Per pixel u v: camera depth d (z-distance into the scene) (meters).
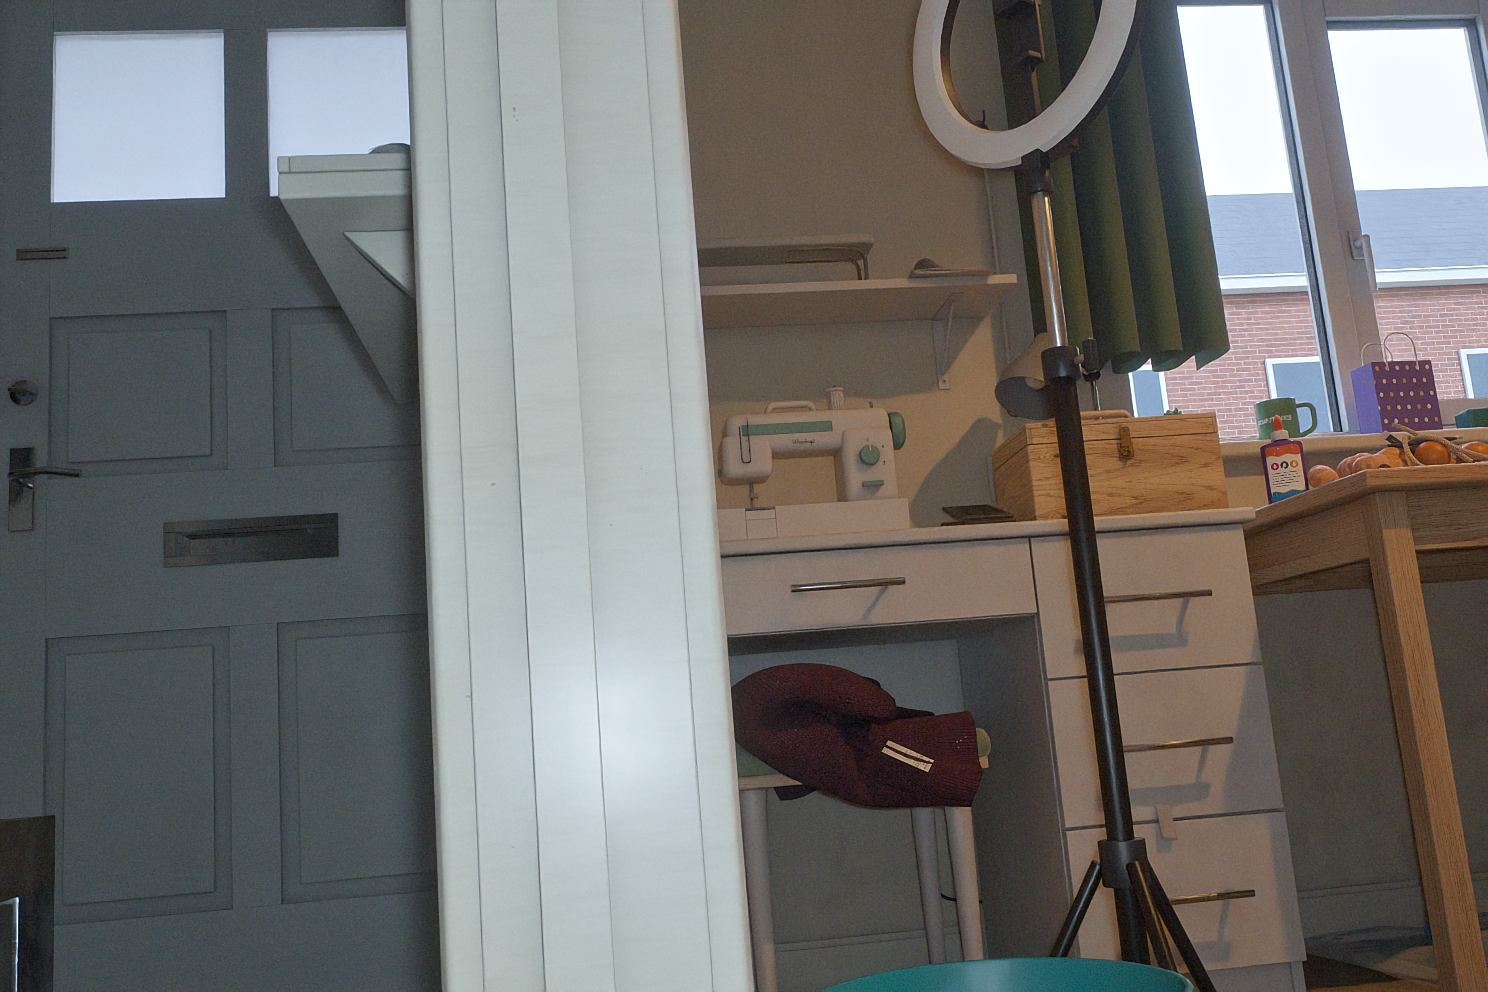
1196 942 1.954
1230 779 2.005
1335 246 3.000
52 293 2.454
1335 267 2.990
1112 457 2.113
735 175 2.645
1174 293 2.522
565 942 0.584
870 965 2.376
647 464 0.640
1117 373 2.642
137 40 2.576
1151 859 1.970
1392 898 2.503
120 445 2.422
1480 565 2.567
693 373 0.654
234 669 2.365
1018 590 2.024
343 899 2.313
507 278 0.650
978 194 2.696
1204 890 1.970
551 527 0.618
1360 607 2.620
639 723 0.617
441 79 0.669
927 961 2.388
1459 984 1.783
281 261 2.512
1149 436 2.125
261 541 2.454
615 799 0.610
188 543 2.439
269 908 2.298
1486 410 2.827
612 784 0.611
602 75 0.675
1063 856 1.975
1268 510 2.142
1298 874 2.507
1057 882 2.006
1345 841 2.529
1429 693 1.855
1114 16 1.260
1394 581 1.880
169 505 2.406
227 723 2.360
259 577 2.399
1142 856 1.207
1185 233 2.556
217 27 2.585
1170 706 2.016
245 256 2.506
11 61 2.527
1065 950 1.226
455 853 0.600
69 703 2.329
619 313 0.653
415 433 2.485
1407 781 1.868
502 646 0.617
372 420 2.481
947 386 2.607
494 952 0.591
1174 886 1.966
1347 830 2.533
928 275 2.430
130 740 2.329
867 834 2.433
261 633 2.382
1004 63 1.369
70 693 2.333
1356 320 2.985
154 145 2.541
